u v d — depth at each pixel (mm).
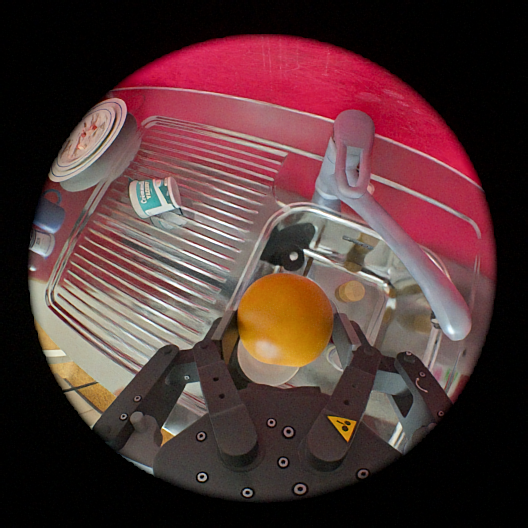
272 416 69
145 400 76
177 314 322
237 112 391
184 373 103
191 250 343
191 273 335
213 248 341
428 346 283
